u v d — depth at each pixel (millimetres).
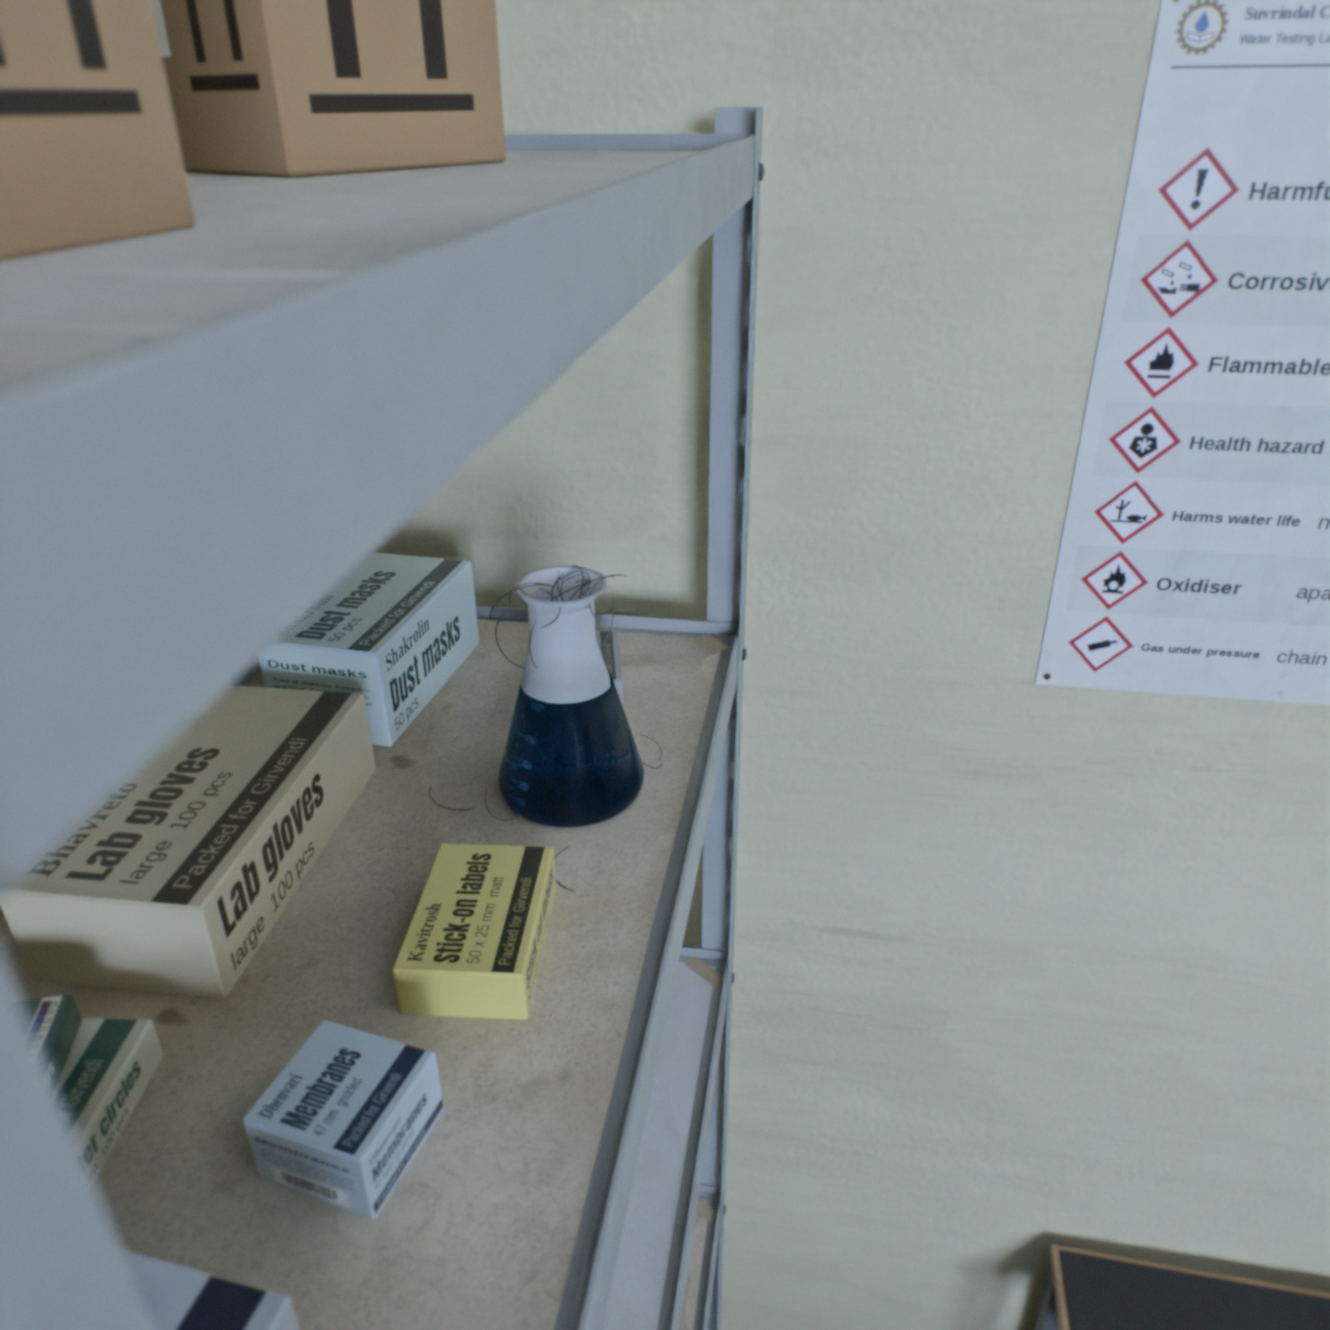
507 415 236
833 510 1019
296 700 764
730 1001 1212
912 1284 1554
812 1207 1510
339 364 155
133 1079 534
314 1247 469
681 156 721
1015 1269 1500
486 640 996
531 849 664
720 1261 1416
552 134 825
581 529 1073
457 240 200
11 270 245
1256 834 1108
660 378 987
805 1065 1379
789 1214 1526
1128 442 942
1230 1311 1340
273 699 766
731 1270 1611
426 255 185
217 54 542
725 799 1100
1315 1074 1245
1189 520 965
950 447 972
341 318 155
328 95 553
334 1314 443
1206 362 900
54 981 612
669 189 426
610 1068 554
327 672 813
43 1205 102
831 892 1238
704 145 810
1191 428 927
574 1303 447
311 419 148
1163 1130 1327
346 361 157
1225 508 955
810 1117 1423
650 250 394
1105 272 883
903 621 1061
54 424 99
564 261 275
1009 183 864
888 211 889
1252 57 796
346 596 886
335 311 153
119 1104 520
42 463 98
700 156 506
